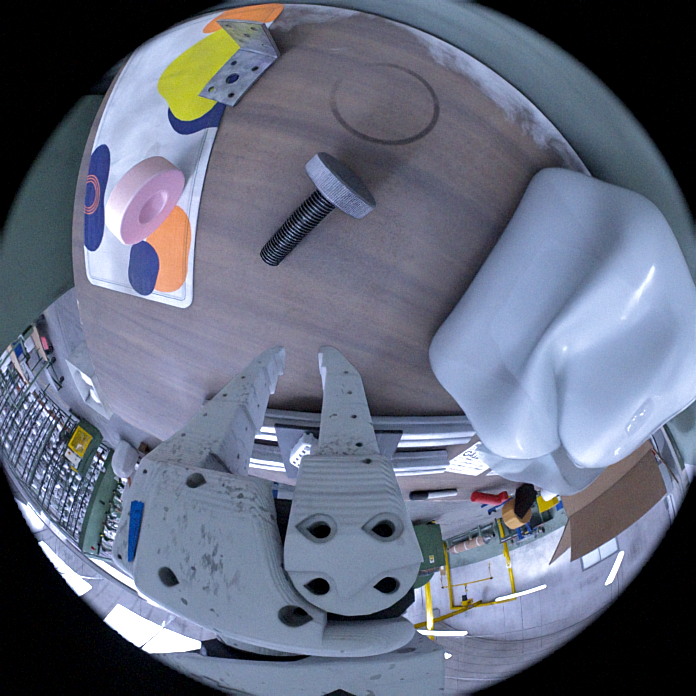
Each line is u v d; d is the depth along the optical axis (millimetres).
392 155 136
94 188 105
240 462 63
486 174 138
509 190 143
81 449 1750
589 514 253
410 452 356
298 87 98
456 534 5876
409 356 244
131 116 71
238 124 113
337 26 54
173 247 167
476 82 84
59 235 164
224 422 61
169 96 74
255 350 238
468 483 481
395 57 79
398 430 267
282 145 130
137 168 79
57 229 150
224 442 55
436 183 148
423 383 268
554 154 109
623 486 198
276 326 222
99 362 250
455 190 150
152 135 97
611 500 211
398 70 88
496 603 3068
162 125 93
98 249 150
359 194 118
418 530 3489
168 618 1611
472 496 523
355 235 175
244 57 67
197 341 230
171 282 187
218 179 140
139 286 185
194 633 1588
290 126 120
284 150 132
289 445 278
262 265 187
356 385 76
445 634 1699
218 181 141
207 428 58
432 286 200
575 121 62
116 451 1995
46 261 150
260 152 131
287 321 219
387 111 114
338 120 119
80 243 138
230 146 124
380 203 160
